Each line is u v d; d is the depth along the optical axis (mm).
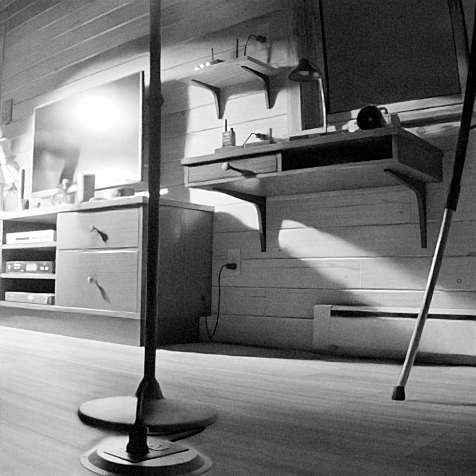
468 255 1850
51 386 1533
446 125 1903
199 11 2874
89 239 2735
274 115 2521
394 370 1792
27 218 3249
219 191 2358
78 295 2778
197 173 2307
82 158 3337
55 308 2912
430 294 1300
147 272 1215
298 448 950
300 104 2399
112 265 2605
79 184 3024
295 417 1185
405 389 1449
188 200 2895
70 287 2827
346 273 2230
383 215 2115
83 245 2766
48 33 3916
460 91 1936
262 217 2522
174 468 821
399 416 1144
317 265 2334
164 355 2243
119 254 2573
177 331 2647
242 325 2611
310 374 1763
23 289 3421
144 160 3145
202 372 1824
